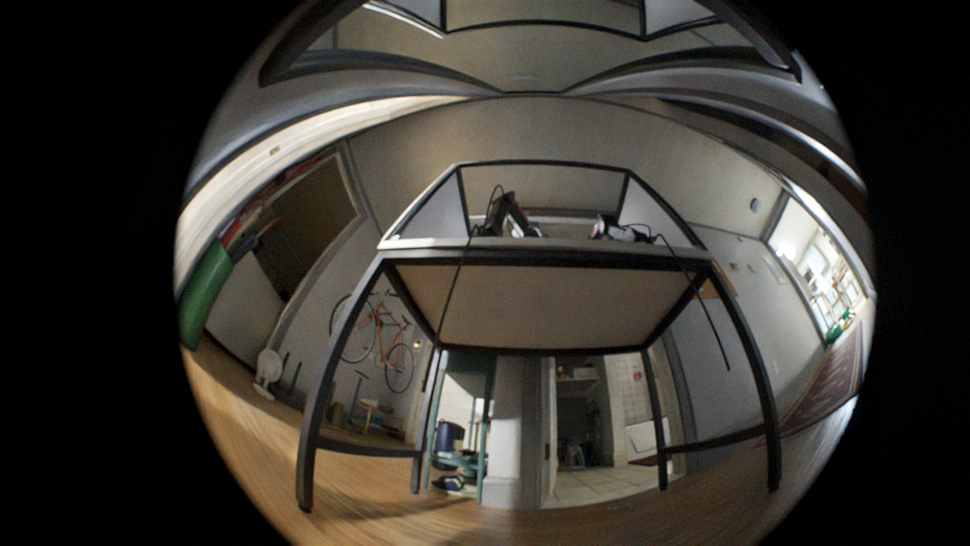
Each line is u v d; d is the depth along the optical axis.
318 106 0.120
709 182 1.574
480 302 0.680
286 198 1.620
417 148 1.571
